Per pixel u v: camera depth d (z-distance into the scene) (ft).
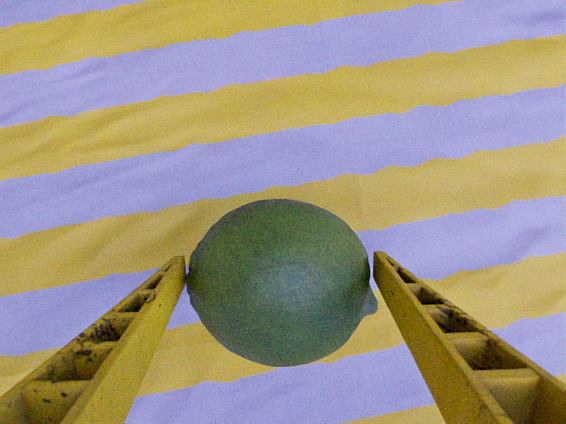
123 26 0.832
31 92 0.811
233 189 0.782
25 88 0.812
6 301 0.750
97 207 0.776
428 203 0.778
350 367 0.734
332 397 0.726
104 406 0.259
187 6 0.838
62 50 0.824
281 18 0.834
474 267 0.760
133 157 0.791
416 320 0.345
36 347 0.738
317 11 0.837
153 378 0.731
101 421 0.254
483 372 0.258
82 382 0.257
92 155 0.791
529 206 0.777
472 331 0.318
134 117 0.803
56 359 0.282
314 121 0.802
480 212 0.776
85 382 0.257
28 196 0.779
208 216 0.774
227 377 0.731
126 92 0.810
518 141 0.797
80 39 0.828
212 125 0.800
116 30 0.831
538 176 0.786
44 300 0.751
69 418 0.224
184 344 0.738
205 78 0.815
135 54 0.823
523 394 0.256
